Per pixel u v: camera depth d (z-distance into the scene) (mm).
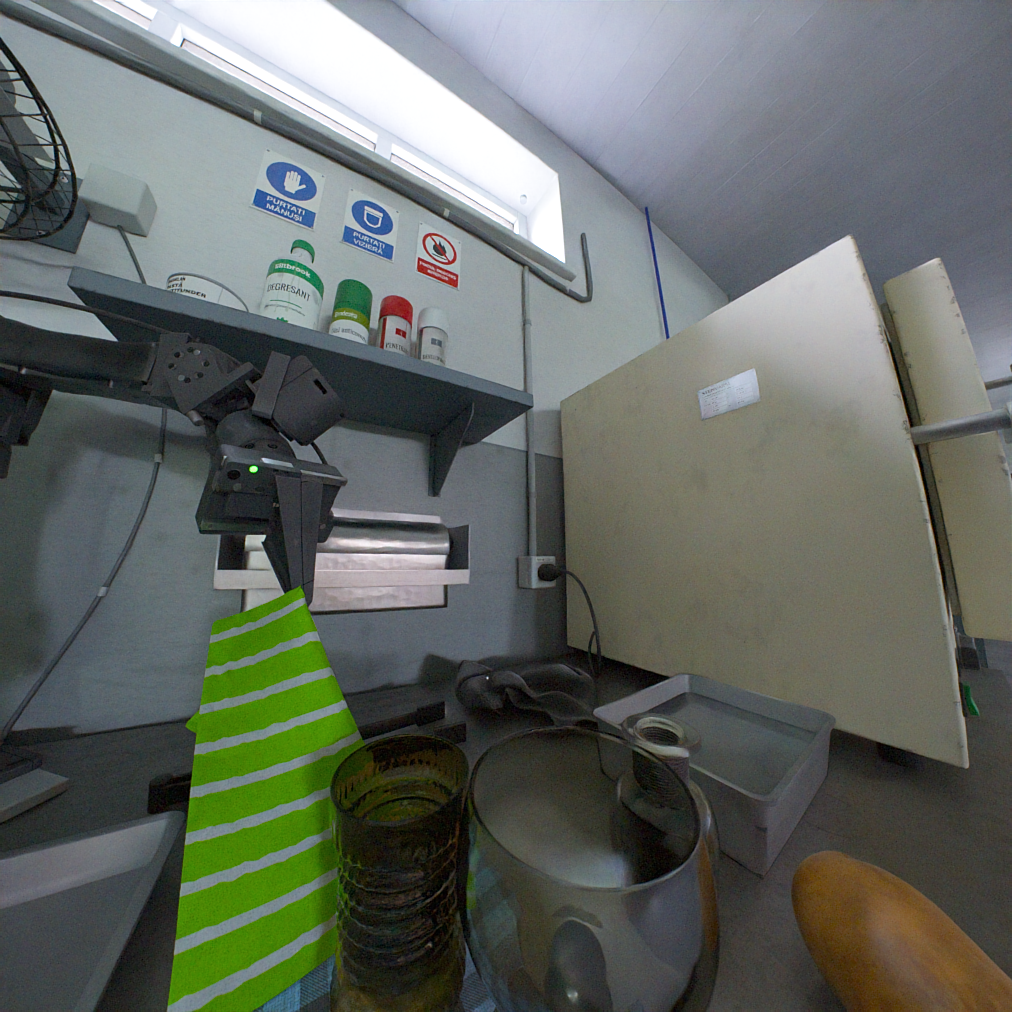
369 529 481
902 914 126
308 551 233
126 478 411
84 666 363
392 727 404
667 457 559
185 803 261
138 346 262
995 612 275
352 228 638
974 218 1281
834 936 131
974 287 1648
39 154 276
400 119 923
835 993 125
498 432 770
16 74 380
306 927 156
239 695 190
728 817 219
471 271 798
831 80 910
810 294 382
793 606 381
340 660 529
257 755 178
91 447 394
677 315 1417
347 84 833
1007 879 180
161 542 424
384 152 934
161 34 640
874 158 1109
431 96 869
